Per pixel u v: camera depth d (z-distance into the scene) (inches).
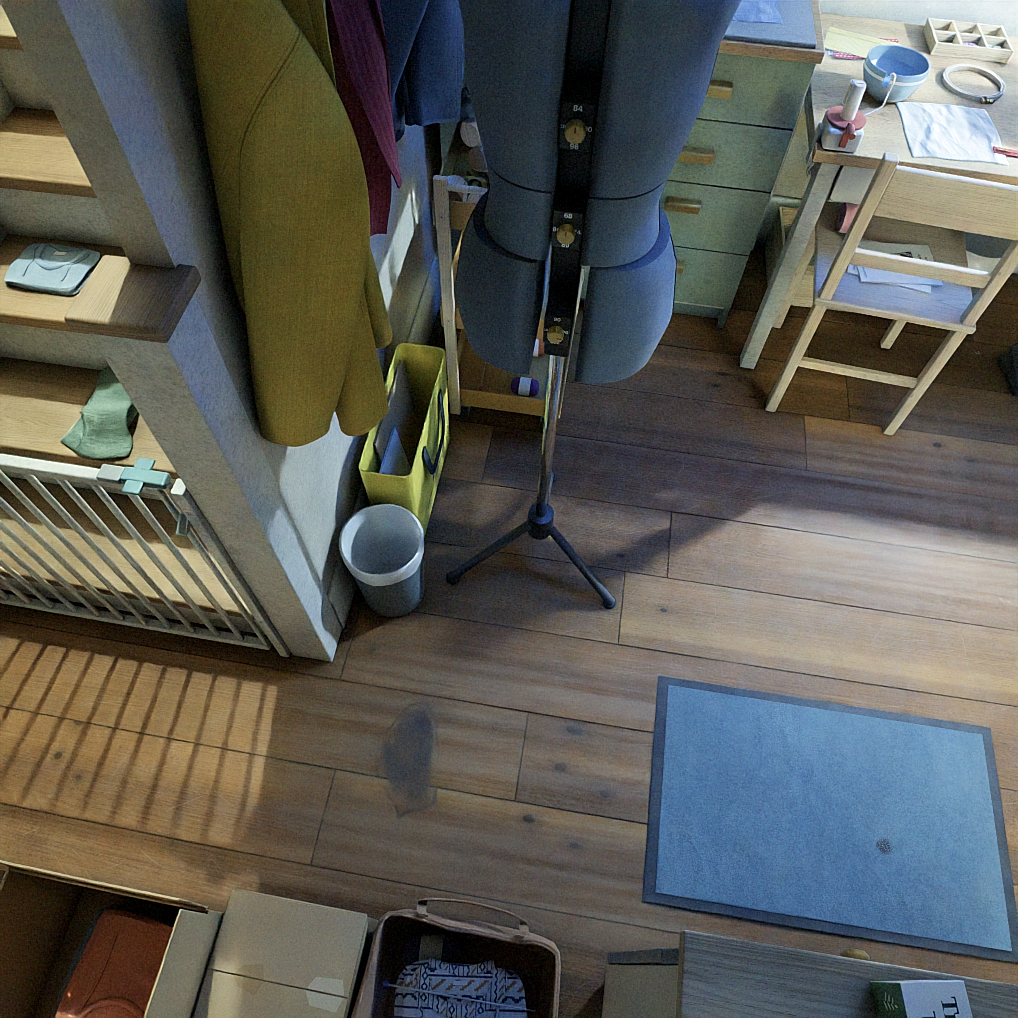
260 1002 51.20
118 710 70.40
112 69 29.54
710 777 67.91
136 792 66.67
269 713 70.53
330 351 45.15
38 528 71.85
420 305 88.76
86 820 65.39
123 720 69.93
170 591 68.72
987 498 84.08
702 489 84.08
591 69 34.90
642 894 63.17
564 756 68.96
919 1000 28.80
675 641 74.84
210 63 32.46
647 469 85.34
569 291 46.28
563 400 90.25
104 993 54.13
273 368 43.63
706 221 83.16
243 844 64.66
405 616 75.77
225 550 55.07
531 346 48.44
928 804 66.89
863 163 67.53
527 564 78.97
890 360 94.45
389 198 57.15
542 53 32.70
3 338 70.65
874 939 61.40
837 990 31.37
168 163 34.43
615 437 87.56
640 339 46.50
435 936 59.49
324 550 66.97
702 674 73.14
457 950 58.89
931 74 74.31
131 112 31.17
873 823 66.02
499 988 55.95
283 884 63.12
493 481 84.19
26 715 69.97
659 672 73.19
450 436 87.27
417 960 58.12
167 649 73.57
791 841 65.20
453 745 69.32
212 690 71.56
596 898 62.97
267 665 72.92
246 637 71.98
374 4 44.39
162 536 54.43
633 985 44.41
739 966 31.80
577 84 34.98
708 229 83.98
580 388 91.24
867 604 77.19
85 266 68.12
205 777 67.46
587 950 60.99
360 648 73.97
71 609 72.50
